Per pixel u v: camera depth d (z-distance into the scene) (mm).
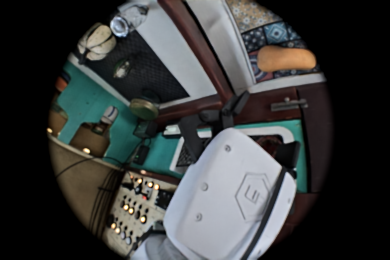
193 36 233
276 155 165
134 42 296
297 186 216
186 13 220
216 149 99
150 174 438
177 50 296
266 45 259
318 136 226
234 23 242
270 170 105
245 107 374
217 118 128
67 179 396
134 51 321
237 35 269
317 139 225
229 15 239
